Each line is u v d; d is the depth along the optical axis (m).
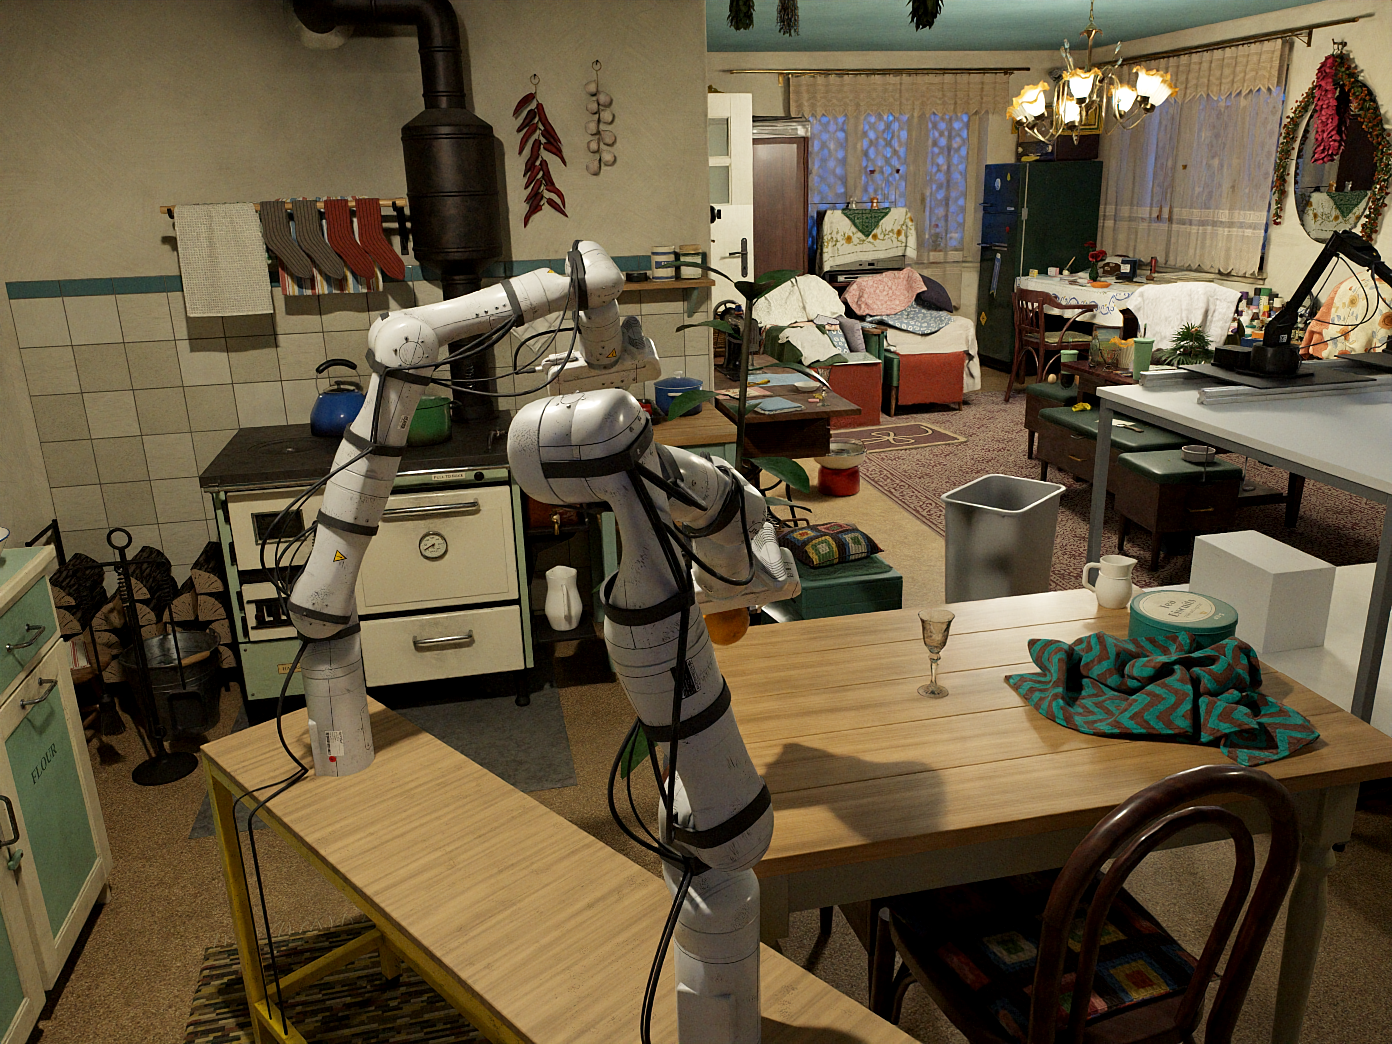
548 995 1.247
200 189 3.321
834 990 1.243
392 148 3.403
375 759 1.767
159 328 3.402
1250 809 1.556
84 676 2.960
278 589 1.611
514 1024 1.207
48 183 3.229
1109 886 1.248
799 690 1.759
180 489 3.557
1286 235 6.456
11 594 2.017
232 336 3.455
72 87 3.171
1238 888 1.326
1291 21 6.270
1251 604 3.058
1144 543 4.591
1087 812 1.419
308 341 3.507
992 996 1.471
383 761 1.760
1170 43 7.325
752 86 7.841
